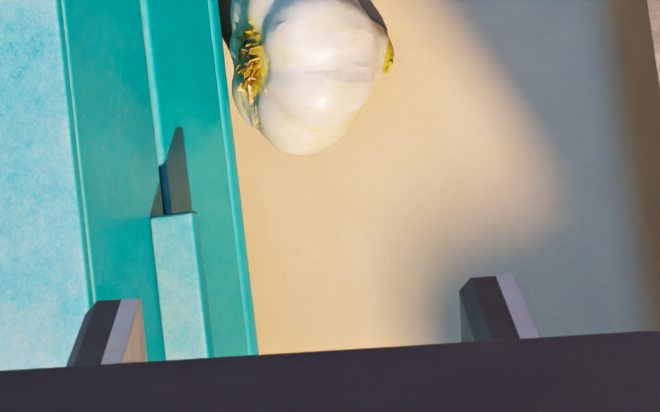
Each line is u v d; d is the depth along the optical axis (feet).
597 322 1.450
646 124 1.542
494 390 0.711
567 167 1.468
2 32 1.378
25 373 0.755
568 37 1.473
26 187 1.360
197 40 1.533
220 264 1.507
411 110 1.534
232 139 1.559
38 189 1.355
